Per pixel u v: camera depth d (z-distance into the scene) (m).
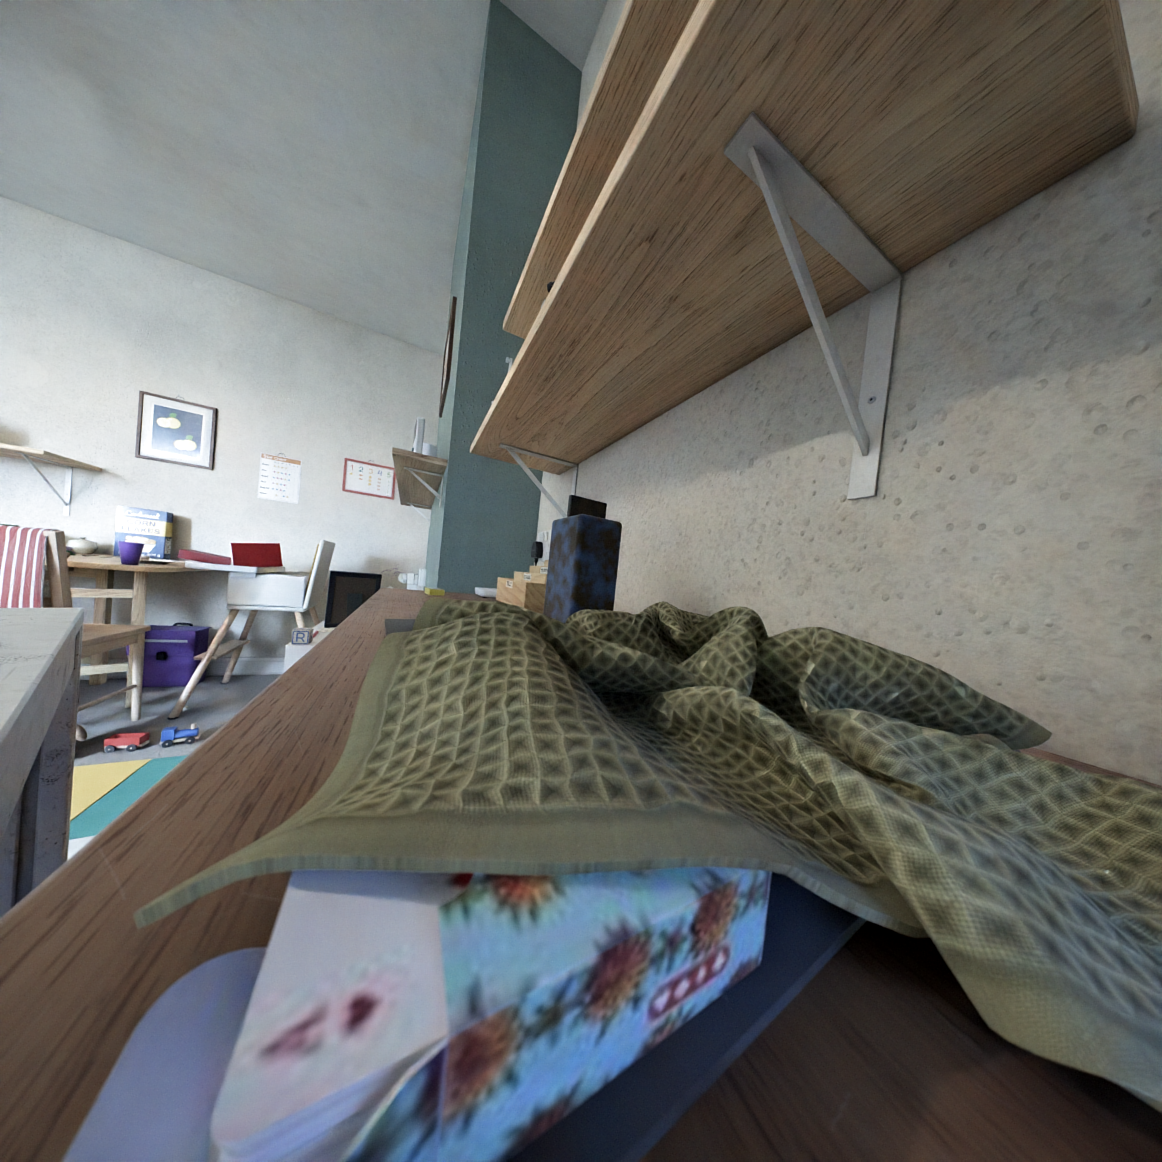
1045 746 0.219
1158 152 0.200
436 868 0.053
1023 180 0.232
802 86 0.200
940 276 0.282
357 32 1.082
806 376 0.376
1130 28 0.212
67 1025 0.052
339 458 2.452
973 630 0.250
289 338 2.287
